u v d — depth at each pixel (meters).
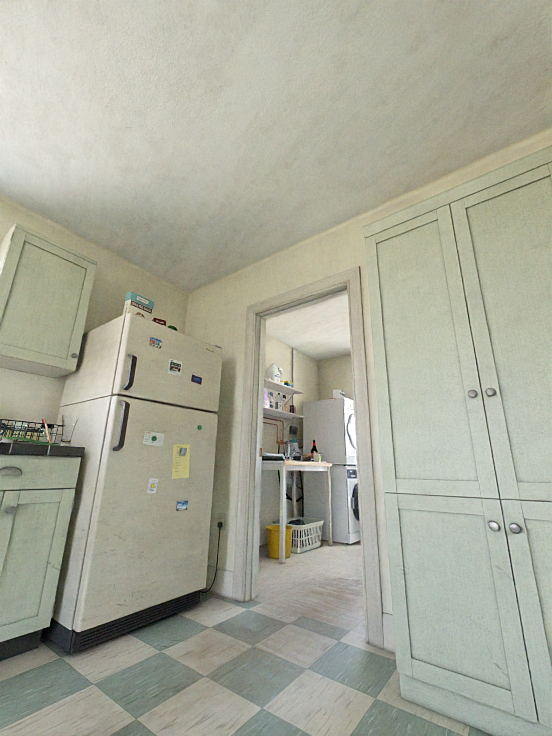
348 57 1.417
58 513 1.618
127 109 1.638
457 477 1.281
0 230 2.145
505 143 1.777
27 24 1.327
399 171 1.953
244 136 1.762
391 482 1.414
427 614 1.230
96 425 1.821
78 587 1.544
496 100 1.572
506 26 1.311
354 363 2.036
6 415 2.014
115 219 2.369
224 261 2.831
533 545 1.102
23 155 1.890
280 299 2.554
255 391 2.520
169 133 1.752
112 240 2.590
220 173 1.985
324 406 4.355
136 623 1.699
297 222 2.370
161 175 2.005
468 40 1.355
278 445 4.081
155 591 1.766
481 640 1.121
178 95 1.572
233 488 2.385
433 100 1.576
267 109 1.627
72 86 1.542
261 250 2.681
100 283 2.633
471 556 1.194
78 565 1.580
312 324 4.035
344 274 2.247
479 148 1.807
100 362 1.989
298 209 2.251
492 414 1.256
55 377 2.237
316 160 1.892
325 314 3.769
